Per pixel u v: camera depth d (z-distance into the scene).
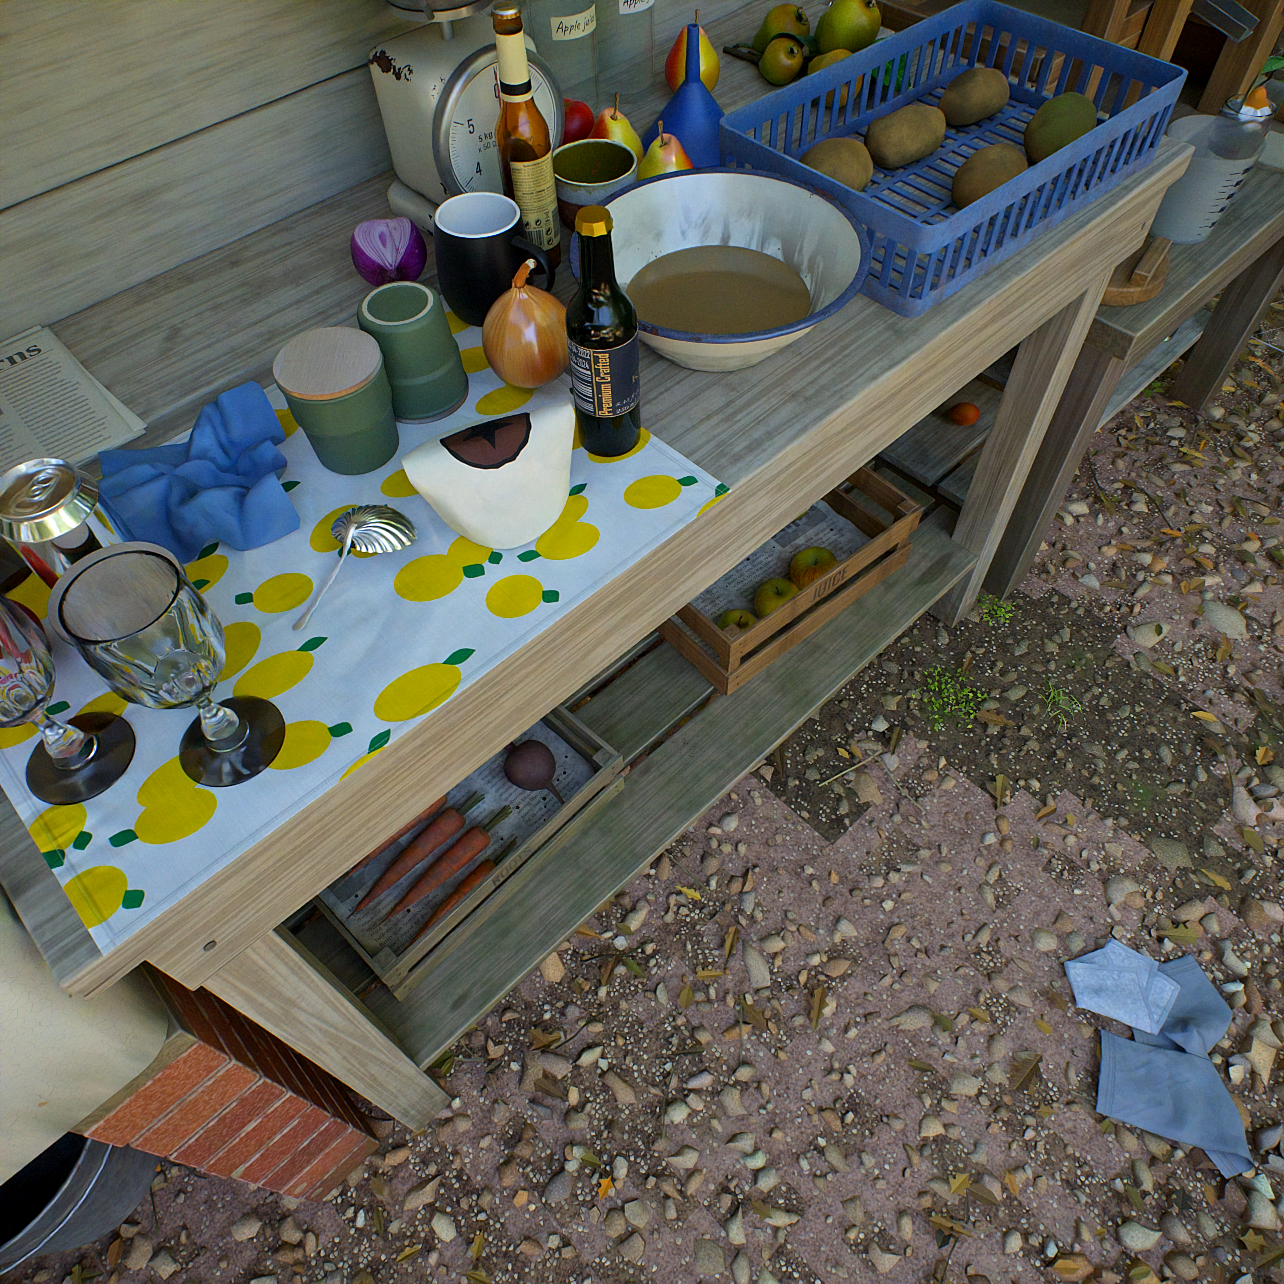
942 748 1.592
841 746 1.599
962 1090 1.283
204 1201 1.235
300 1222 1.220
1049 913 1.425
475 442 0.686
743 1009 1.359
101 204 0.890
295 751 0.630
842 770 1.573
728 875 1.474
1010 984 1.366
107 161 0.873
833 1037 1.332
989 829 1.507
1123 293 1.285
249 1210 1.228
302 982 0.796
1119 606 1.762
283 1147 1.028
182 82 0.878
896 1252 1.182
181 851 0.590
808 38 1.124
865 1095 1.288
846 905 1.441
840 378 0.837
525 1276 1.181
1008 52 1.090
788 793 1.552
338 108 0.993
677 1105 1.282
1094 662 1.684
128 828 0.601
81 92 0.828
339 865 0.689
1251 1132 1.262
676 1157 1.244
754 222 0.894
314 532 0.745
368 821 0.681
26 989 0.582
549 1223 1.213
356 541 0.699
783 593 1.457
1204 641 1.710
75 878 0.582
